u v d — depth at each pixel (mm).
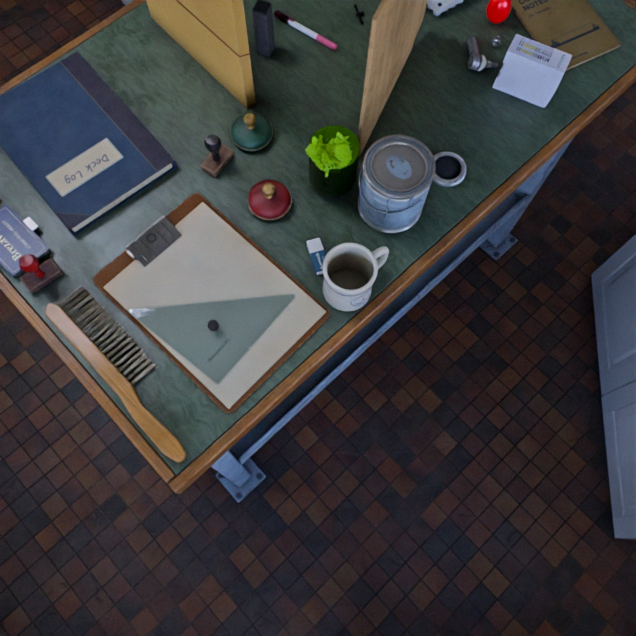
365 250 946
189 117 1123
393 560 1690
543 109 1140
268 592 1660
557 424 1817
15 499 1728
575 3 1212
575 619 1653
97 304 994
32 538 1696
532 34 1188
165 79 1149
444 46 1183
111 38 1176
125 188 1049
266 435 1466
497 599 1664
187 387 962
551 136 1122
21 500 1727
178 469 922
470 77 1161
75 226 1033
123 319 997
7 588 1657
